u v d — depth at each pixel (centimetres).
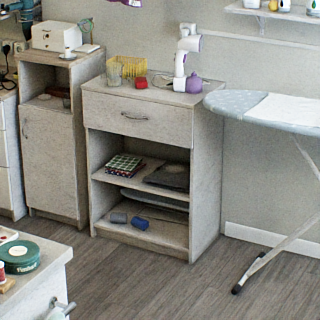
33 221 421.9
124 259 386.1
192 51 347.9
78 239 404.2
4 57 436.2
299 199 379.2
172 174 381.7
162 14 376.1
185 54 352.5
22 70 392.2
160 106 351.4
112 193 415.5
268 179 383.4
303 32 344.5
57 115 386.9
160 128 356.1
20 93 395.9
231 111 324.5
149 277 370.9
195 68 379.1
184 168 386.0
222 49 367.9
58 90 407.0
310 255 387.1
